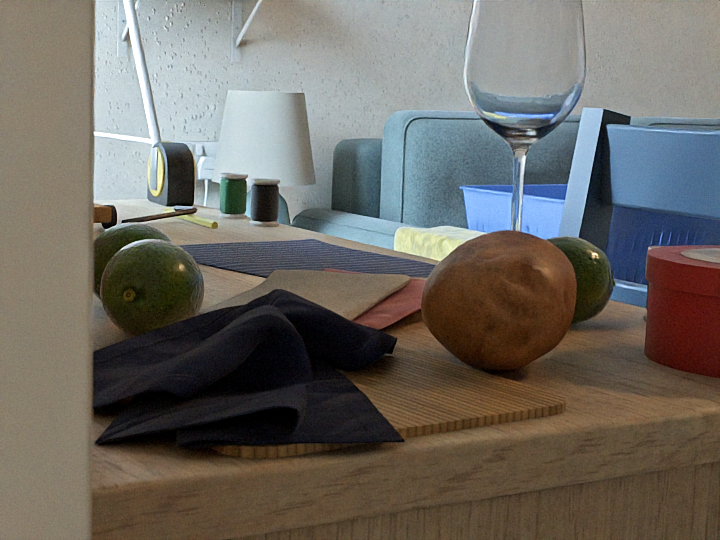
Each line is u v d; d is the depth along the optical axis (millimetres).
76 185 309
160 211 1349
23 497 313
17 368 308
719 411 572
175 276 658
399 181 2834
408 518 500
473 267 604
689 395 594
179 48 2830
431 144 2837
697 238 2602
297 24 2967
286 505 465
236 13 2882
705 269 632
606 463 542
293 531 474
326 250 1070
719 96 3668
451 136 2857
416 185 2836
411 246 2524
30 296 307
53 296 310
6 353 306
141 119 2808
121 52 2760
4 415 307
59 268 309
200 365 513
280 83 2965
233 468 456
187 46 2838
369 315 724
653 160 1085
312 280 784
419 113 2839
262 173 2669
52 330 311
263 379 543
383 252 1077
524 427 527
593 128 1138
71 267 311
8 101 298
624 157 1113
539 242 634
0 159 299
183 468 454
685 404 577
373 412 520
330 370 593
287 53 2964
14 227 303
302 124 2719
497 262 603
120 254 665
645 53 3507
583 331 747
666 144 1072
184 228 1200
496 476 513
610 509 553
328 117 3040
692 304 641
